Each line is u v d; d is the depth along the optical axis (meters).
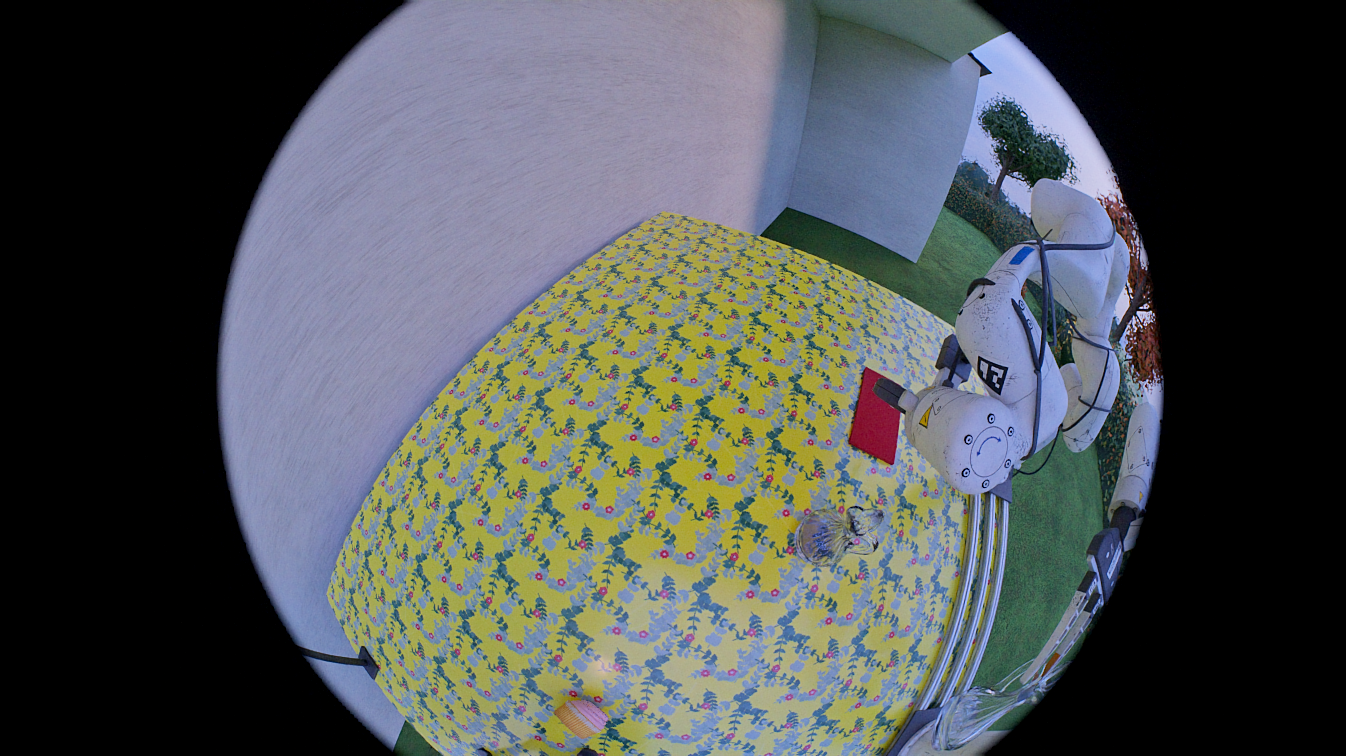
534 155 0.488
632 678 0.250
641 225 0.913
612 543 0.367
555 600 0.307
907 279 2.570
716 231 0.905
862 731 0.156
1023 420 0.117
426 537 0.317
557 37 0.284
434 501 0.358
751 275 0.754
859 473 0.441
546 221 0.636
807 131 2.436
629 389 0.522
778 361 0.578
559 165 0.568
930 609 0.280
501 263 0.577
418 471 0.383
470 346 0.592
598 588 0.327
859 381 0.560
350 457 0.315
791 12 0.798
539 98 0.390
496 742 0.112
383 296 0.329
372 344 0.336
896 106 1.629
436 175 0.314
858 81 1.633
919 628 0.263
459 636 0.233
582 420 0.480
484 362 0.541
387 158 0.196
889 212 2.638
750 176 1.747
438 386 0.535
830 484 0.431
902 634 0.264
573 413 0.486
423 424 0.440
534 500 0.391
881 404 0.516
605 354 0.567
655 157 0.863
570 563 0.343
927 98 1.313
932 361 0.617
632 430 0.475
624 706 0.219
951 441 0.148
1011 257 0.116
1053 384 0.095
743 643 0.288
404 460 0.388
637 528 0.383
